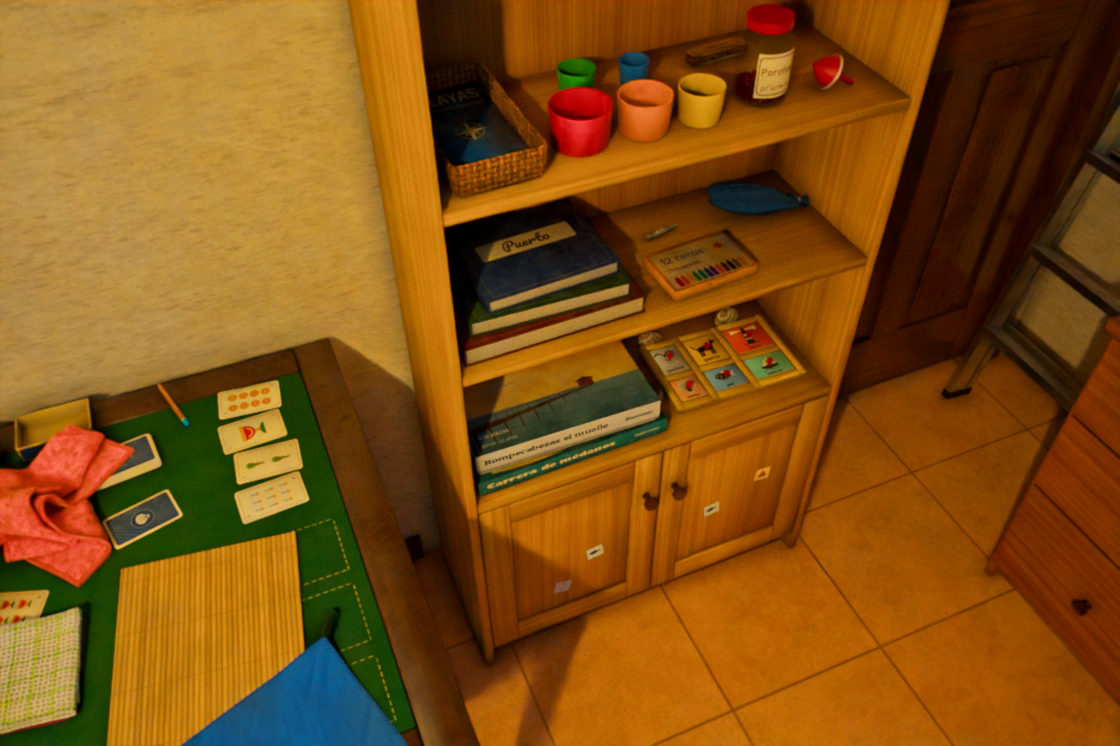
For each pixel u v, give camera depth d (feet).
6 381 4.806
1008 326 7.673
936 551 7.118
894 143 4.743
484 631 6.172
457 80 4.510
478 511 5.312
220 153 4.463
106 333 4.850
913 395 8.255
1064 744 6.085
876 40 4.654
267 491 4.555
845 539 7.201
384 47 3.708
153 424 4.871
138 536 4.379
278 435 4.807
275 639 3.983
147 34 3.999
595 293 4.734
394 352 5.710
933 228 7.218
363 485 4.575
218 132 4.393
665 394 5.879
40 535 4.202
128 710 3.773
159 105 4.209
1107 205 7.232
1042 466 6.141
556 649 6.578
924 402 8.195
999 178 7.099
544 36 4.628
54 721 3.747
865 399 8.227
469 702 6.313
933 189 6.856
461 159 4.062
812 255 5.220
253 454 4.720
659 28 4.857
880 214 5.004
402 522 6.808
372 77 4.137
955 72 6.165
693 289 4.957
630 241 5.328
